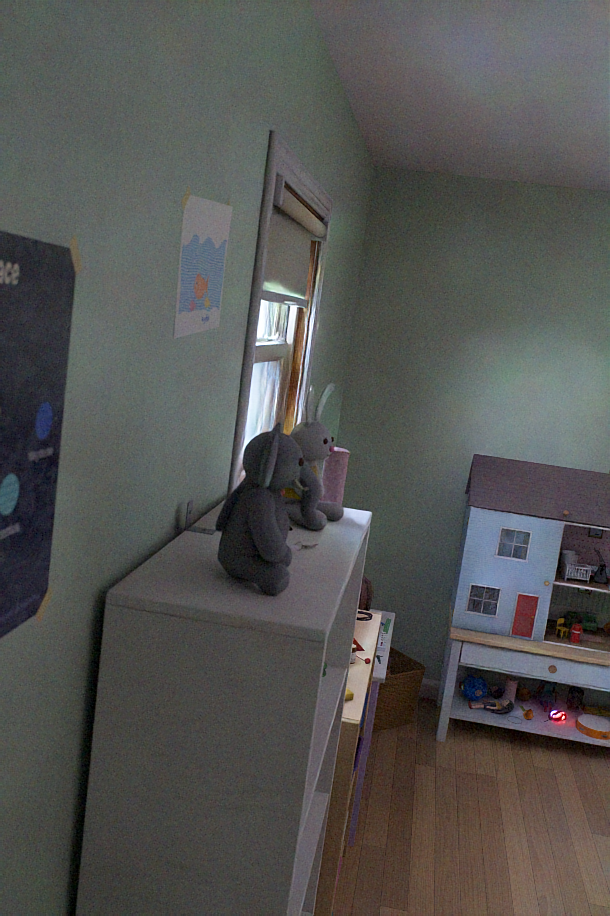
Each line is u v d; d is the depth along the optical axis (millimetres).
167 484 1436
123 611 1162
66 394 982
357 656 2376
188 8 1188
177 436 1451
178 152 1237
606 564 3974
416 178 3903
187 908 1212
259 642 1140
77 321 982
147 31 1056
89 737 1240
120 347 1127
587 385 3923
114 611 1164
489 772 3587
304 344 2711
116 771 1198
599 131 2789
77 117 904
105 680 1180
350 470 4138
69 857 1233
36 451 927
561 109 2591
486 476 3767
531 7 1838
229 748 1168
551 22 1907
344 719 1995
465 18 1952
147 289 1196
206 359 1560
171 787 1189
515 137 3021
